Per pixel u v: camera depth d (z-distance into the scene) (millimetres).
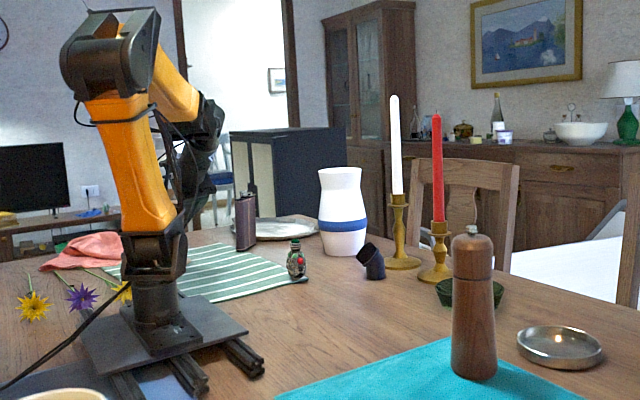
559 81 3097
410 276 1021
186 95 830
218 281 1052
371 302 894
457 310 622
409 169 3716
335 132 3074
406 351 704
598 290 2162
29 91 3589
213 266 1162
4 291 1075
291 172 2983
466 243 604
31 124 3613
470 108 3747
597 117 2951
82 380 674
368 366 669
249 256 1223
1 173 3354
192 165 950
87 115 3787
